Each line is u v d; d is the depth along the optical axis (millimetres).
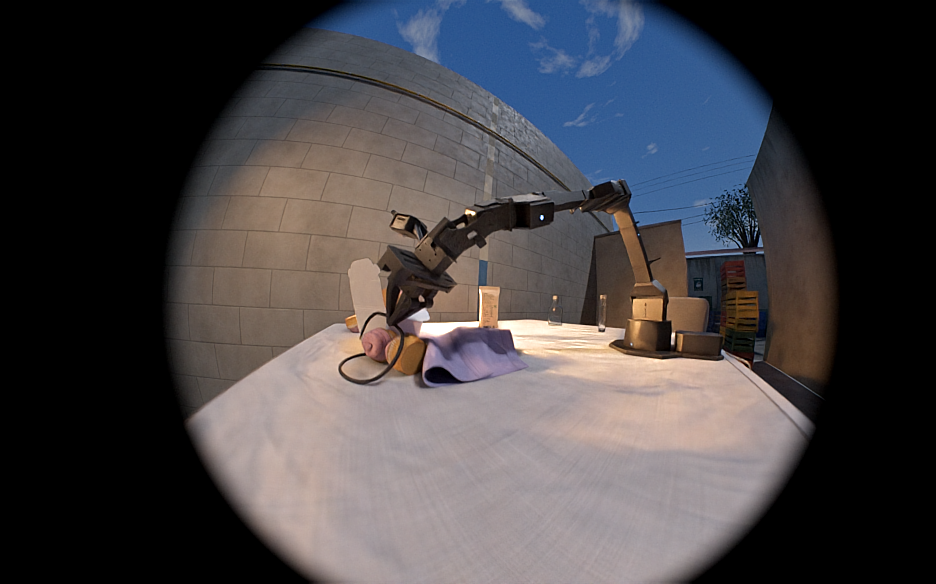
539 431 122
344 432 85
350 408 116
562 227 1954
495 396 184
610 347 409
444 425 125
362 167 680
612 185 252
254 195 300
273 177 352
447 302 1082
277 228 433
